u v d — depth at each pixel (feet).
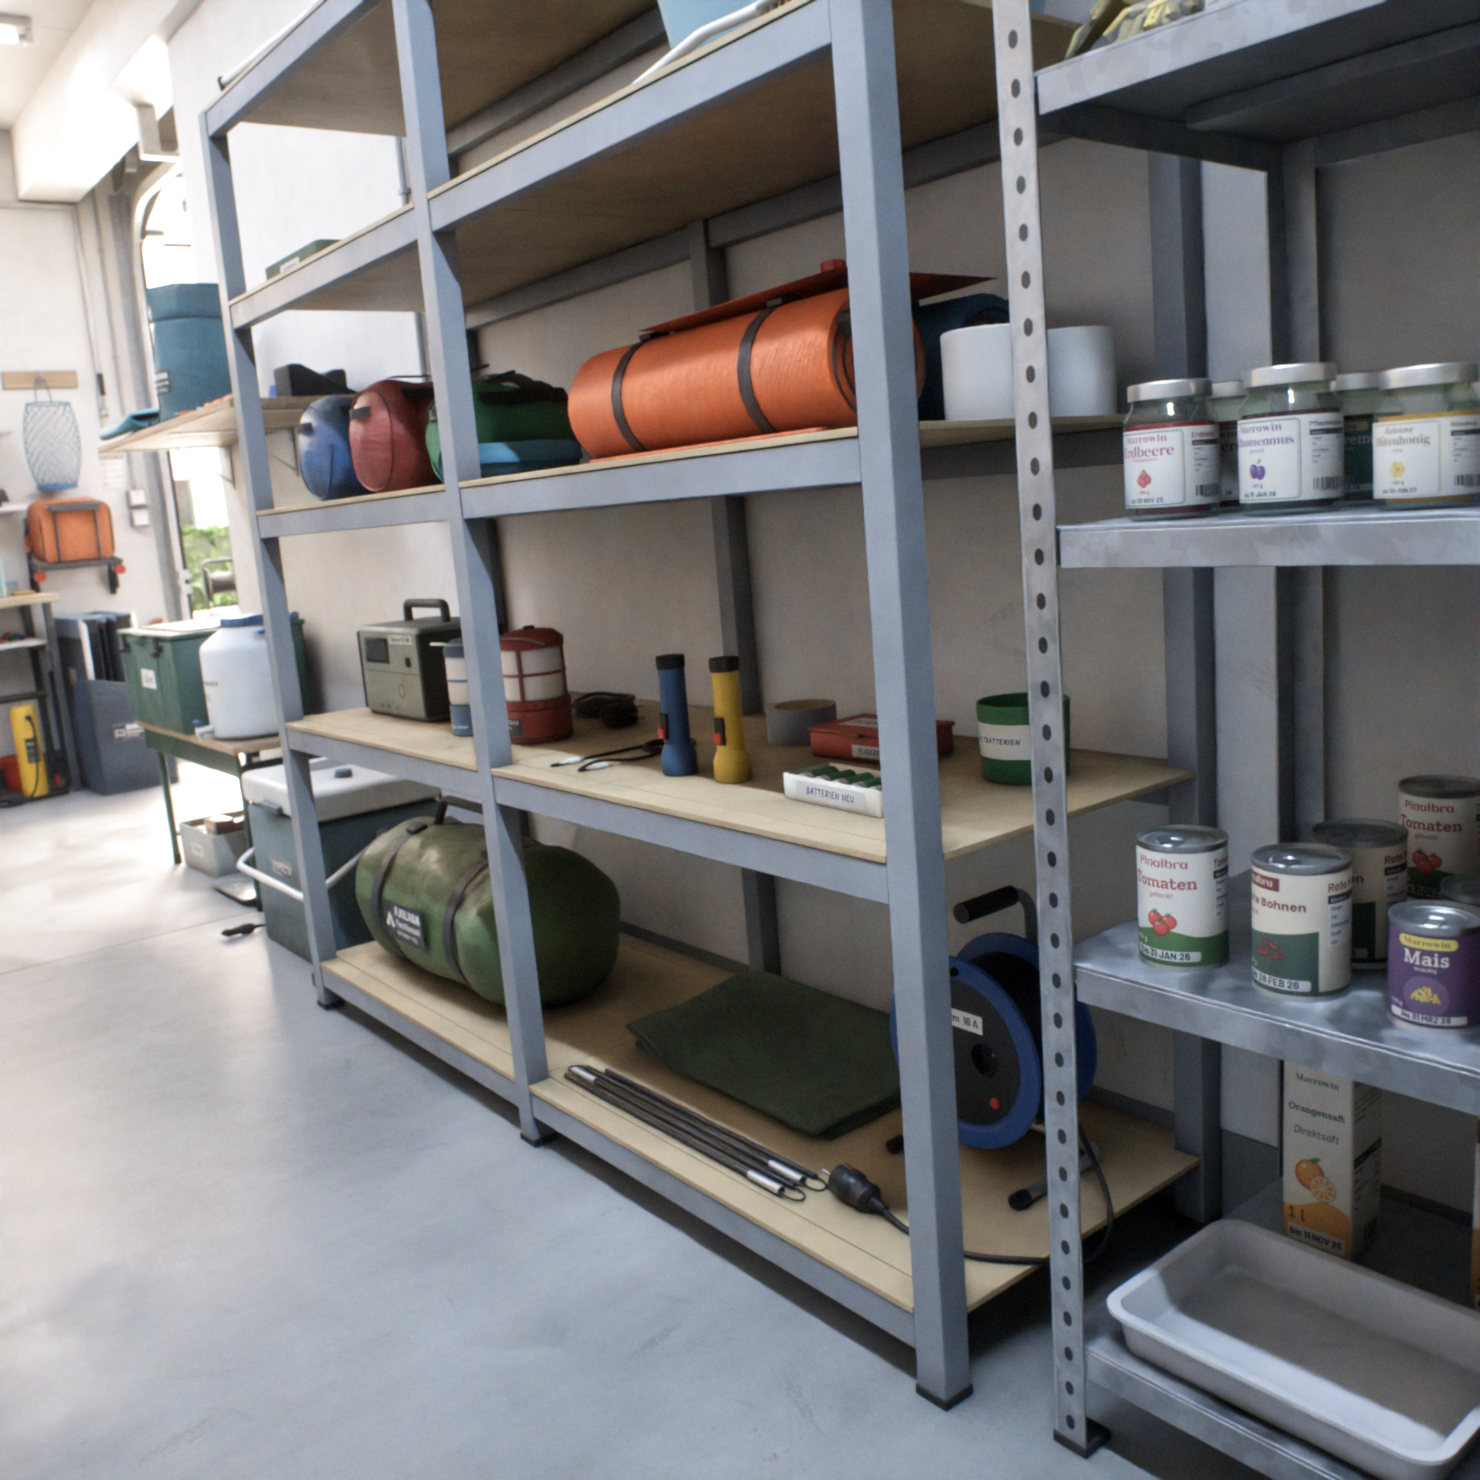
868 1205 5.031
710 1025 6.722
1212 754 5.015
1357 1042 3.172
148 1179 6.468
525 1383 4.709
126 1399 4.762
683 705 5.630
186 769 18.503
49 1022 8.789
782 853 4.574
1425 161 4.076
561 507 5.311
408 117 5.748
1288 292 4.428
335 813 9.198
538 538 8.712
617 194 5.957
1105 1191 4.924
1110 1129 5.533
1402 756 4.474
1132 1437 4.179
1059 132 3.631
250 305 7.602
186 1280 5.537
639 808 5.243
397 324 9.791
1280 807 4.679
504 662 6.725
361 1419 4.573
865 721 5.832
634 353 5.425
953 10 3.945
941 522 5.939
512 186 5.194
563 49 7.193
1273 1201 4.753
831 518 6.495
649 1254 5.485
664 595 7.707
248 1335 5.115
